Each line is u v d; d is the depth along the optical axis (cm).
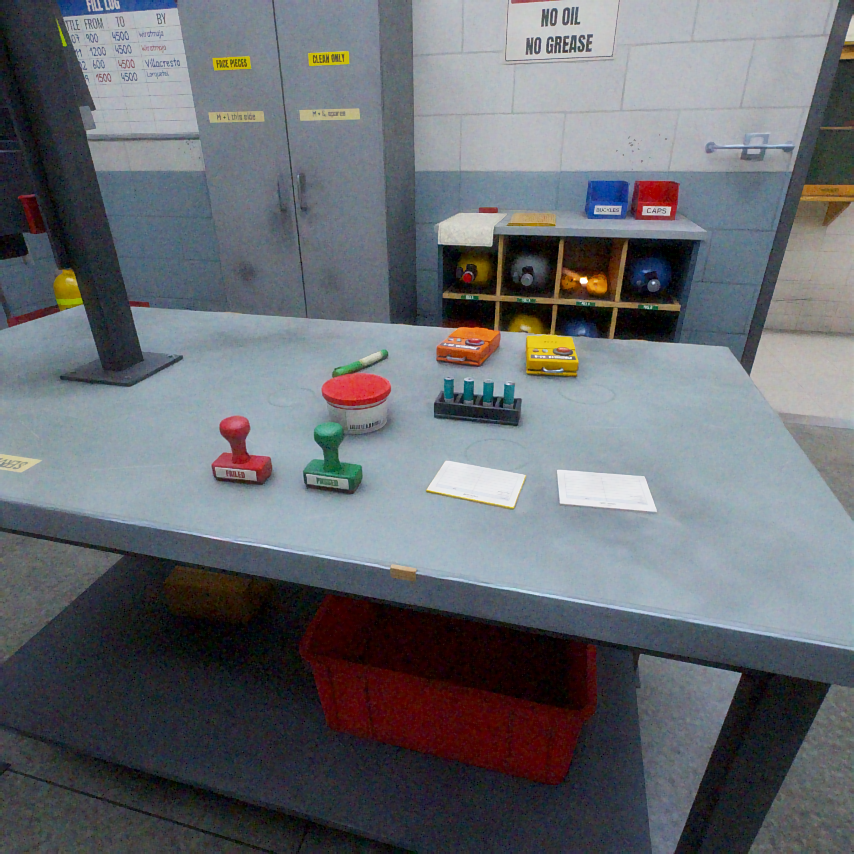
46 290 311.5
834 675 43.3
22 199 82.1
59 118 77.4
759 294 236.9
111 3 250.1
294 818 110.0
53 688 112.0
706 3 199.5
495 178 243.2
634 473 64.3
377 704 94.9
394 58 208.6
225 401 83.7
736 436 72.3
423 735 96.1
